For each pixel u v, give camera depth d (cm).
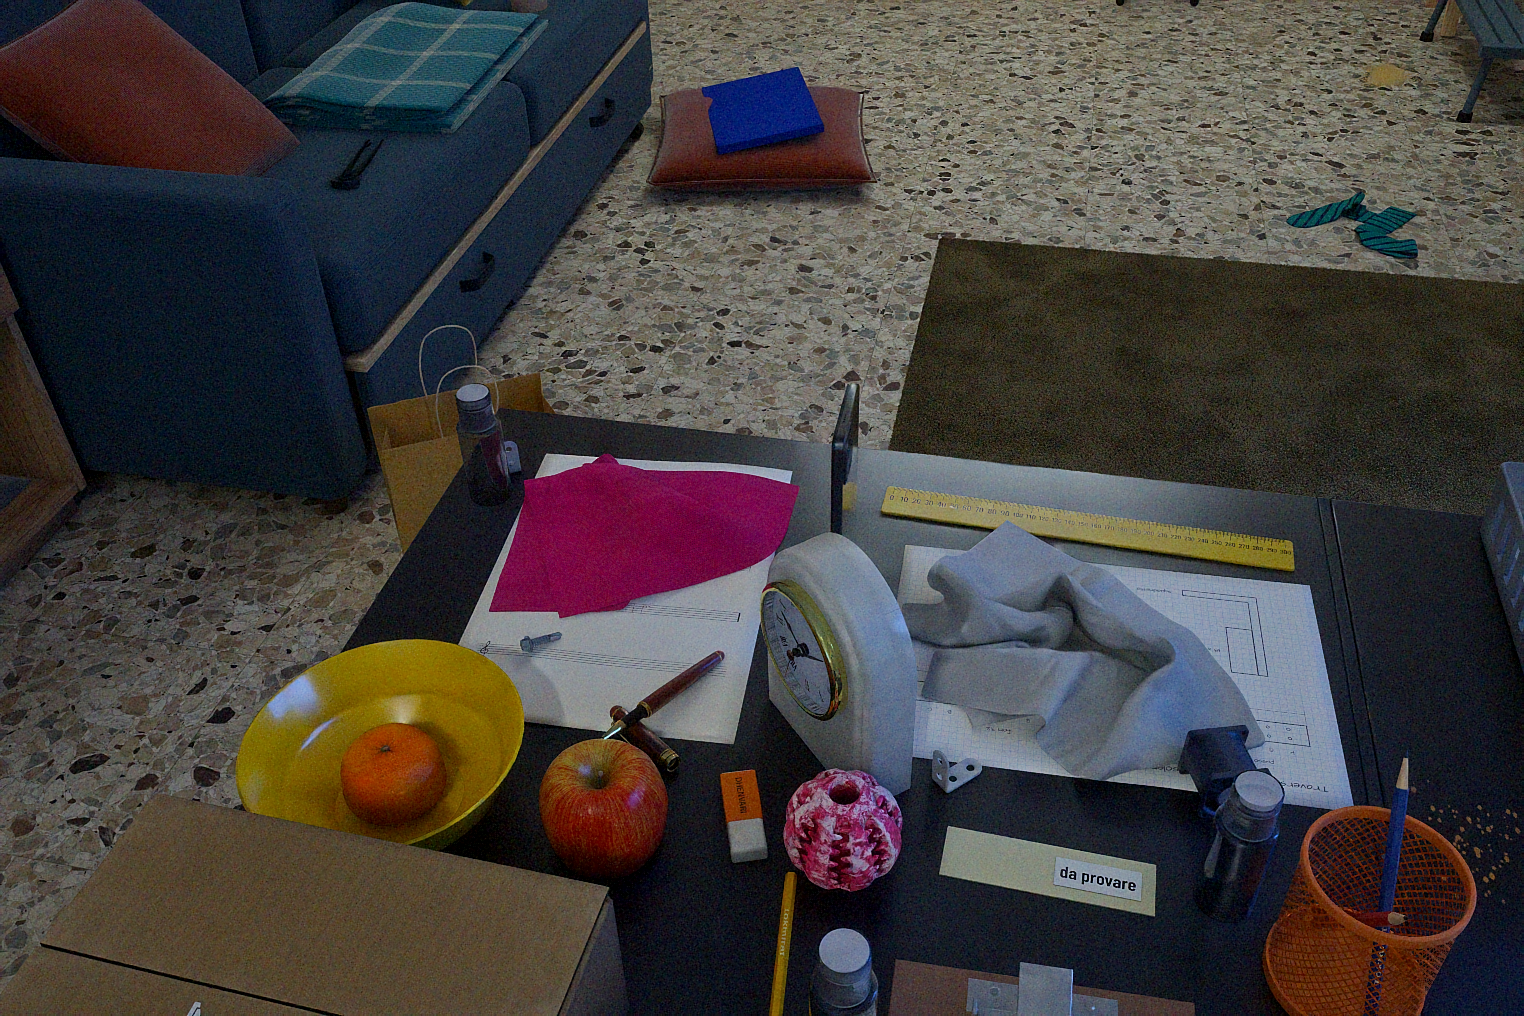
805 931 76.1
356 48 270.4
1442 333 265.8
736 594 98.3
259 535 226.2
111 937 64.1
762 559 101.1
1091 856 79.6
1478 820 81.2
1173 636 92.2
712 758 86.2
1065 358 261.8
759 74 385.0
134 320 206.7
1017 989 72.6
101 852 175.6
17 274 205.9
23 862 174.6
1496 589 97.1
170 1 249.6
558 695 90.6
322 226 219.9
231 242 193.3
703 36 410.4
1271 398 249.8
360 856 67.5
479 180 253.0
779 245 303.4
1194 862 79.2
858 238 305.3
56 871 173.4
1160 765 83.5
